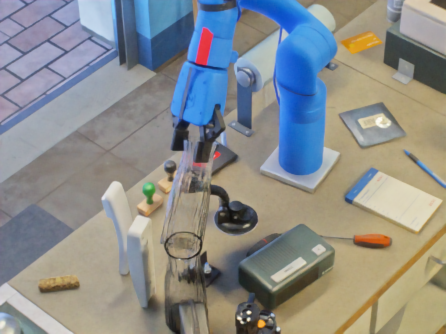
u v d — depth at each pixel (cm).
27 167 391.4
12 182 386.5
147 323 226.9
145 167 390.7
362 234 242.4
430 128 264.7
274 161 255.5
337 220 245.3
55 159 393.9
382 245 238.2
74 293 232.4
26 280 234.9
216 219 245.2
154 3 408.4
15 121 407.2
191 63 216.9
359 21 292.5
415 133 263.6
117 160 393.2
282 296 226.7
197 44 215.5
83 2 431.9
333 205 248.3
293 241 232.3
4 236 368.7
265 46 257.8
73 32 442.2
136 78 422.8
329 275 234.8
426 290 298.5
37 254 363.4
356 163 257.1
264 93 273.9
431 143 261.3
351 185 252.4
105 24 429.9
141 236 215.7
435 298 296.6
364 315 237.8
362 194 248.9
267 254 230.0
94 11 430.2
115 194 222.6
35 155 395.4
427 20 265.0
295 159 249.5
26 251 364.4
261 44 258.9
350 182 253.0
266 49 257.1
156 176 255.1
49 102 414.2
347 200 248.7
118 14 413.6
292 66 233.1
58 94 416.9
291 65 233.1
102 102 413.8
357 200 247.6
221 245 240.8
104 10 425.5
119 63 426.9
